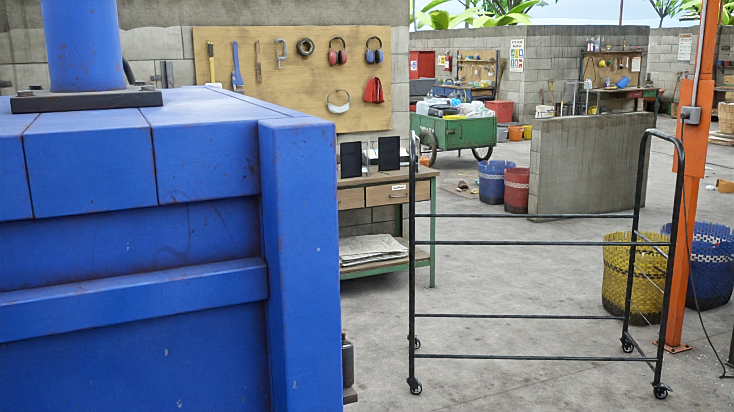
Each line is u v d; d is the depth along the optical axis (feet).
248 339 2.907
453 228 19.388
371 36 14.626
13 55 12.012
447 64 46.308
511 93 40.140
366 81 14.826
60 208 2.402
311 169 2.486
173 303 2.591
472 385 10.436
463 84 44.318
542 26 38.352
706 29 10.147
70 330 2.455
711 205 21.560
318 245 2.571
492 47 41.489
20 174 2.322
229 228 2.754
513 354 11.454
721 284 13.008
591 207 20.542
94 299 2.463
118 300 2.501
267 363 2.972
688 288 13.120
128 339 2.689
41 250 2.476
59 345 2.583
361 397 10.139
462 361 11.237
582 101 40.829
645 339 11.924
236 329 2.873
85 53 3.259
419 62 48.285
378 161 14.018
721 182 23.351
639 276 12.154
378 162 14.024
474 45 43.459
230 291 2.675
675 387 10.238
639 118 20.493
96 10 3.252
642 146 10.485
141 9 12.707
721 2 43.968
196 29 13.100
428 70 48.732
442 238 18.406
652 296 12.223
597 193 20.510
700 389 10.160
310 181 2.495
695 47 43.790
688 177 10.791
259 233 2.813
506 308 13.457
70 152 2.372
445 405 9.870
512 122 38.668
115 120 2.681
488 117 28.147
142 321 2.696
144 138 2.465
